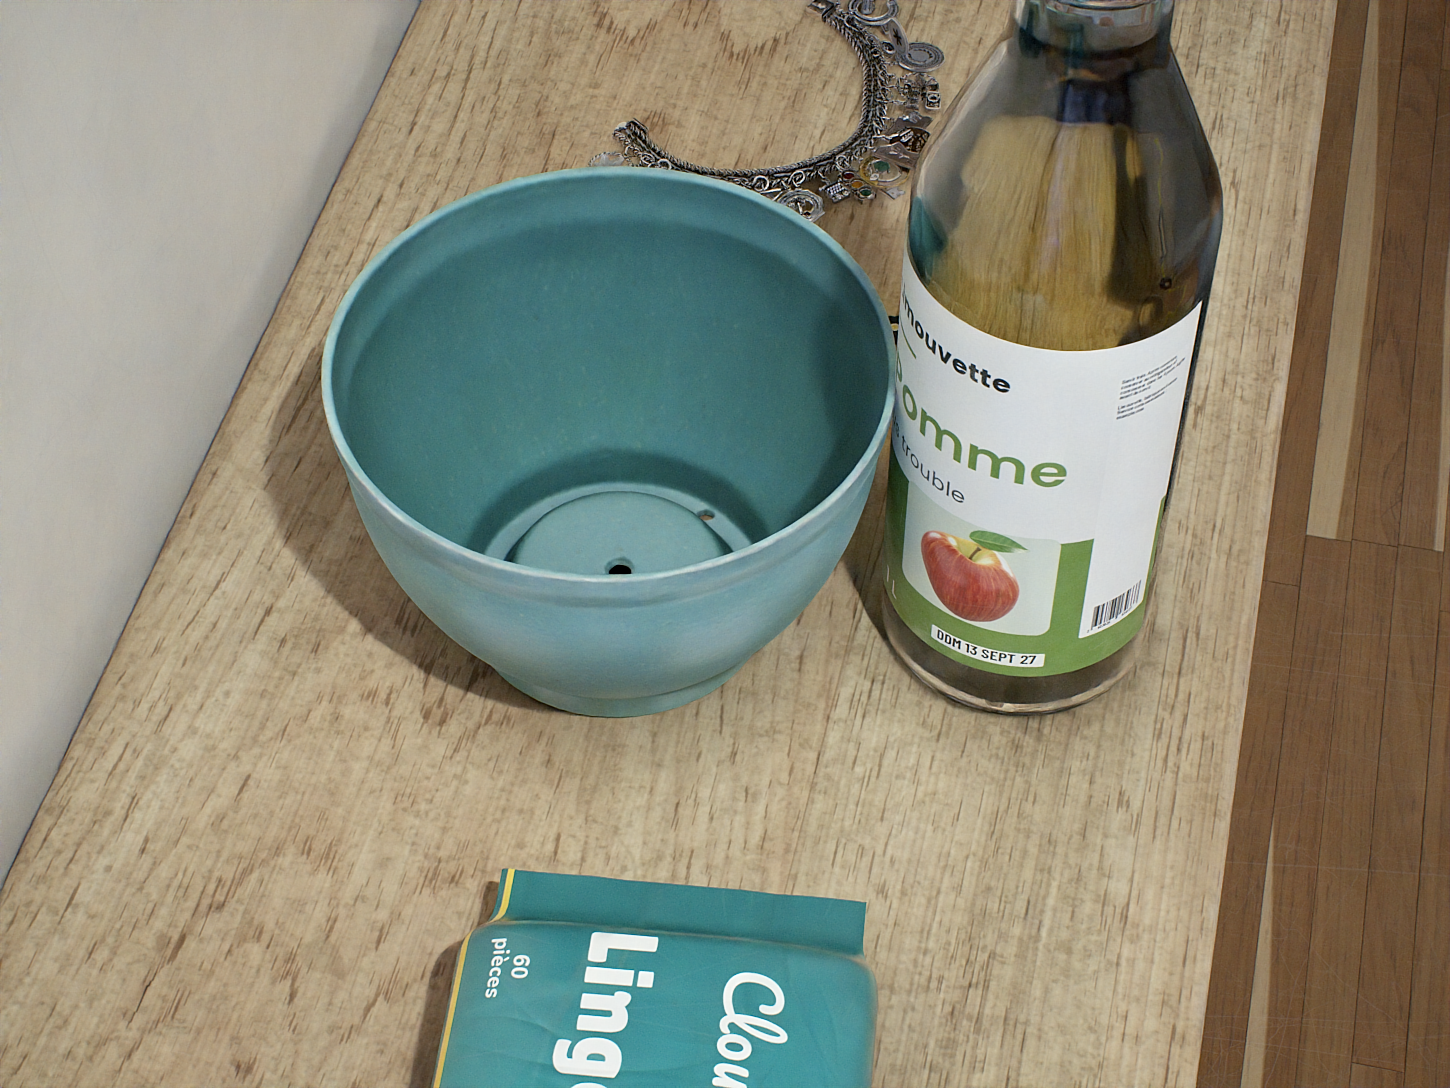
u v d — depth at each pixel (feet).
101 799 2.676
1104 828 2.661
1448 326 5.206
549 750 2.717
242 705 2.751
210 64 2.888
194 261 2.941
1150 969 2.558
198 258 2.952
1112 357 2.353
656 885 2.522
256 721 2.738
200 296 2.978
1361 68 5.695
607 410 2.895
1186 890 2.615
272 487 2.940
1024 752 2.719
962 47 3.421
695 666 2.572
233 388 3.136
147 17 2.697
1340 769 4.536
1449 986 4.269
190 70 2.834
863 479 2.512
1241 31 3.444
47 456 2.638
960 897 2.608
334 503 2.926
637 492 2.874
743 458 2.865
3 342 2.493
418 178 3.259
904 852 2.641
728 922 2.495
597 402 2.892
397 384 2.746
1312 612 4.752
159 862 2.629
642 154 3.268
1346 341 5.179
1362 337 5.186
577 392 2.885
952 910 2.599
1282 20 3.458
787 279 2.751
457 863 2.630
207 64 2.879
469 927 2.584
